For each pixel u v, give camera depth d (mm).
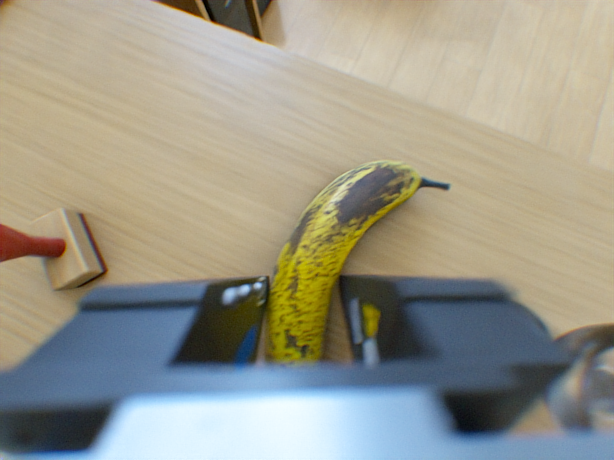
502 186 161
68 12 190
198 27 187
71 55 183
